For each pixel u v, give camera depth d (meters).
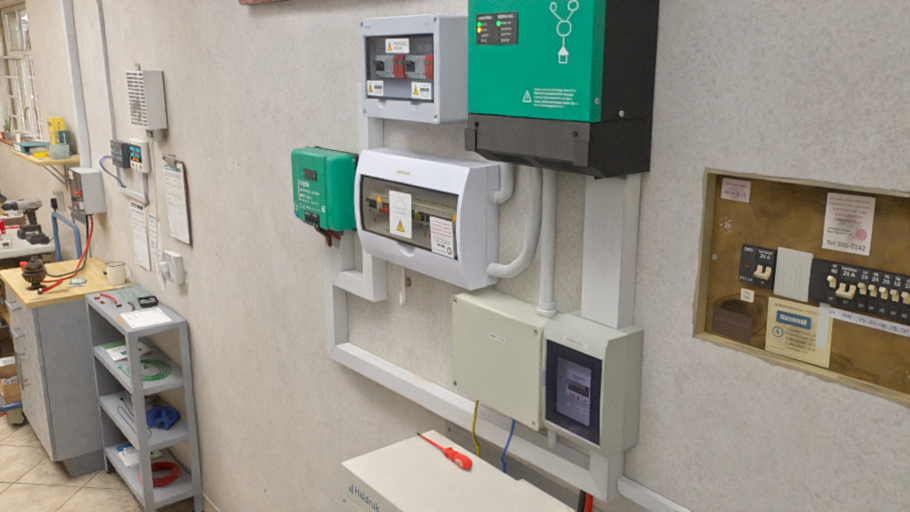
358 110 1.797
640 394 1.308
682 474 1.266
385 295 1.895
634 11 1.129
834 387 1.043
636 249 1.267
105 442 3.615
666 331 1.248
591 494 1.379
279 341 2.452
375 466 1.580
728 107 1.103
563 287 1.416
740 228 1.140
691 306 1.203
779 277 1.101
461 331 1.530
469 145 1.327
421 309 1.794
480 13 1.260
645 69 1.168
